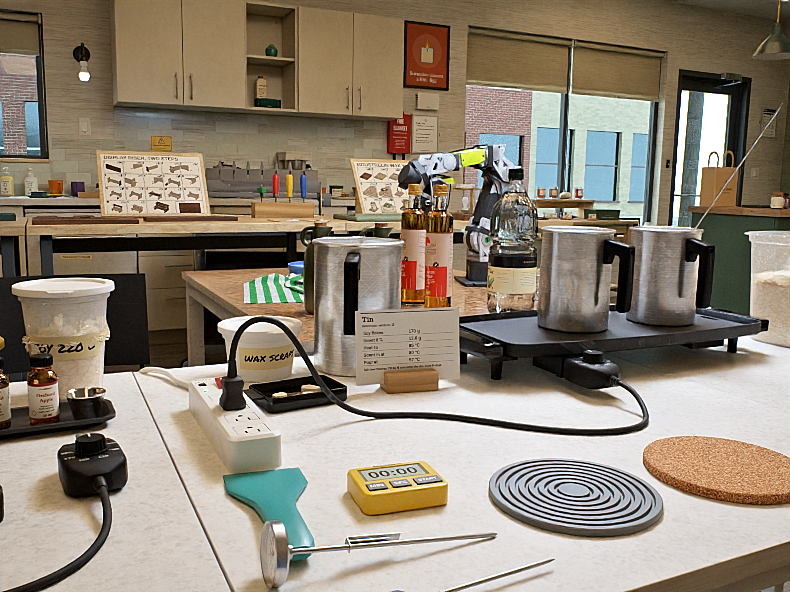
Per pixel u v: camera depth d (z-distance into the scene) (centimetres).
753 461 72.9
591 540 58.1
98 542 55.1
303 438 80.3
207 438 79.6
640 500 64.1
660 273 120.4
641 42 656.5
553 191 595.1
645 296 122.2
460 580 51.9
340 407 91.6
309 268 154.3
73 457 65.4
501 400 95.8
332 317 105.2
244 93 476.1
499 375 105.8
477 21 580.5
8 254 250.5
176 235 442.0
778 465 71.9
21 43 449.9
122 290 171.1
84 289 89.1
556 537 58.5
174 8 449.9
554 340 109.1
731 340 125.7
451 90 579.2
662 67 677.5
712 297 436.7
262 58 481.9
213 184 371.9
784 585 187.3
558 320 115.2
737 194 741.2
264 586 50.7
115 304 170.7
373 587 50.8
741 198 742.3
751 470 70.5
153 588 50.2
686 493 67.4
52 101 457.0
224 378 78.7
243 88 475.3
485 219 204.7
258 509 60.9
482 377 107.1
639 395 91.4
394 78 520.8
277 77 515.3
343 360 105.4
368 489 62.4
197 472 70.4
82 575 51.6
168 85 454.8
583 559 55.1
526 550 56.4
